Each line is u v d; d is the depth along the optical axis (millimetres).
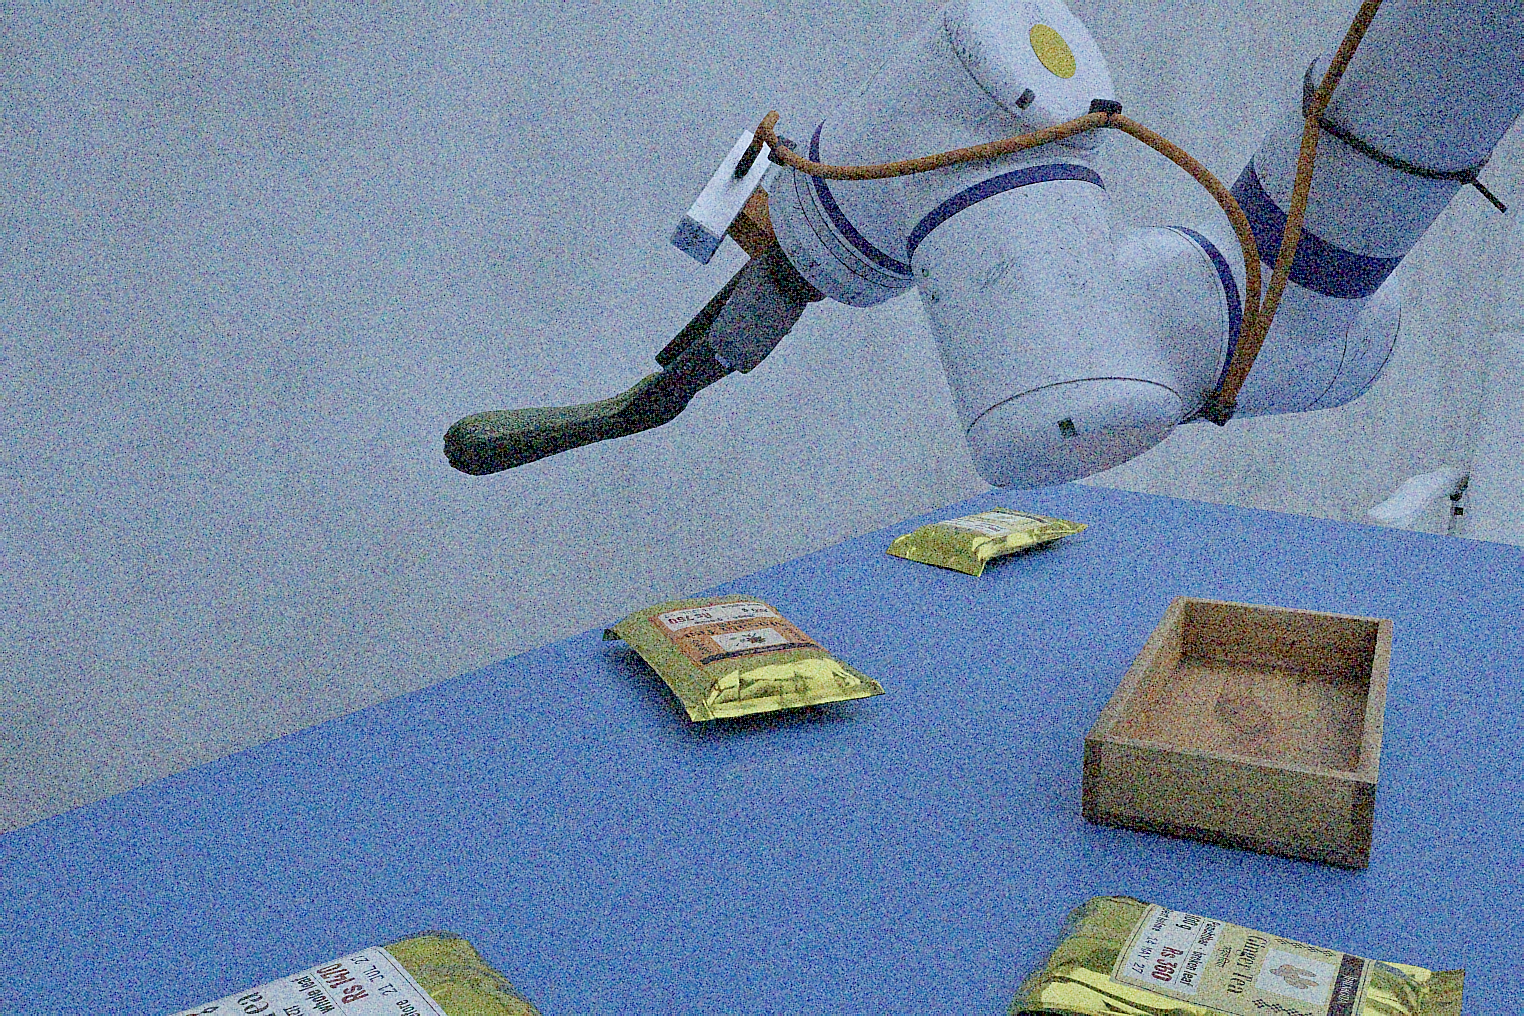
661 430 1417
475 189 1185
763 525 1577
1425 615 1203
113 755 993
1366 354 733
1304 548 1415
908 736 947
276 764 903
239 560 1053
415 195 1137
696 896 739
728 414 1500
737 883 753
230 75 995
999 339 653
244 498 1049
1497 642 1134
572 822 823
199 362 1005
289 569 1089
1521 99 607
